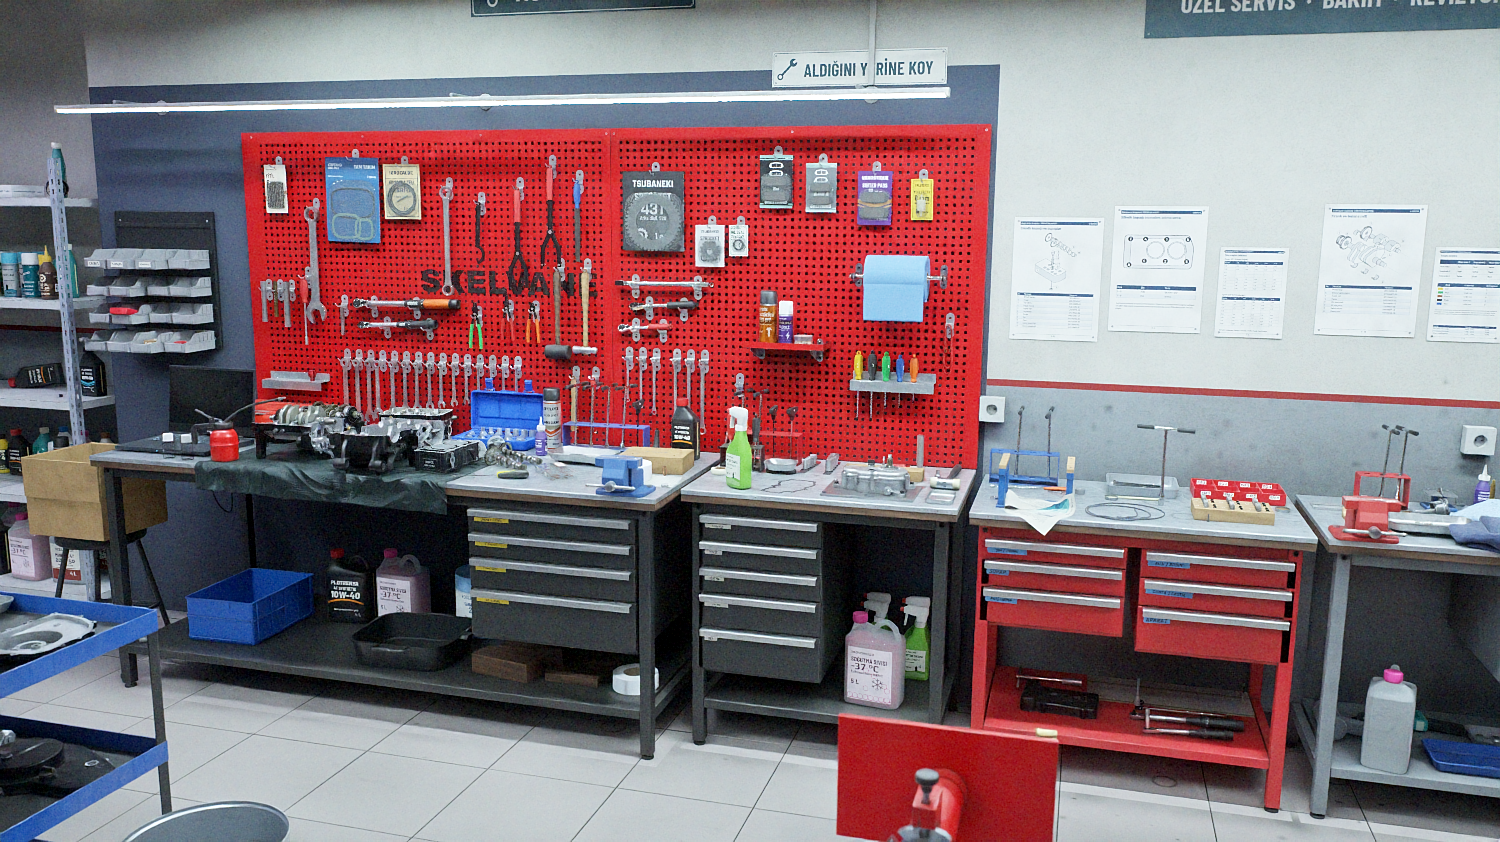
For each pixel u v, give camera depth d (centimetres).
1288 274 384.7
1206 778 380.7
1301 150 377.7
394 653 418.7
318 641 447.5
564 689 404.4
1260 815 357.2
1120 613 361.1
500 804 359.3
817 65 414.4
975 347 412.4
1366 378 383.5
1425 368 378.3
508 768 382.8
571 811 355.5
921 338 417.0
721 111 426.6
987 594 368.7
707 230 428.5
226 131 483.7
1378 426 384.8
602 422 455.5
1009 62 397.3
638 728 413.8
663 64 429.6
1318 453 391.1
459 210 457.3
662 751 396.1
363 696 438.9
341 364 479.5
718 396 444.7
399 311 471.6
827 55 412.9
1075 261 401.7
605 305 447.3
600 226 446.4
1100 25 387.8
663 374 445.5
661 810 356.7
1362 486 389.1
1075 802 364.1
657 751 396.1
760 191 421.2
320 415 428.0
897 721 179.0
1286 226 382.5
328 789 367.5
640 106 434.5
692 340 440.2
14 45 551.4
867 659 389.6
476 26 446.7
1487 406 375.3
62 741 288.5
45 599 282.8
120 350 484.5
